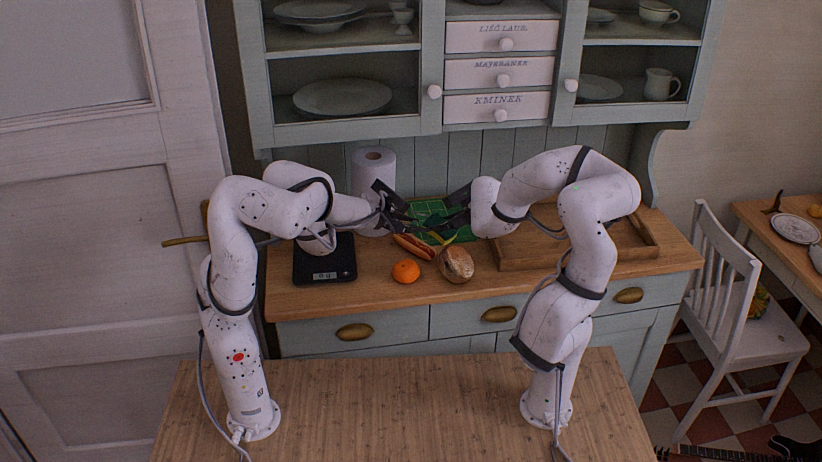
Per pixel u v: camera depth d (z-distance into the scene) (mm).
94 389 1661
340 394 1371
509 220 1227
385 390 1384
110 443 1810
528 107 1435
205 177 1343
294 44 1270
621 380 1406
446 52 1315
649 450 1233
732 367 1870
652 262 1588
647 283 1630
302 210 1022
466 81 1366
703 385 2313
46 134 1189
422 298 1468
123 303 1508
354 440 1264
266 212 1006
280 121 1438
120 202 1341
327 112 1405
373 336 1543
